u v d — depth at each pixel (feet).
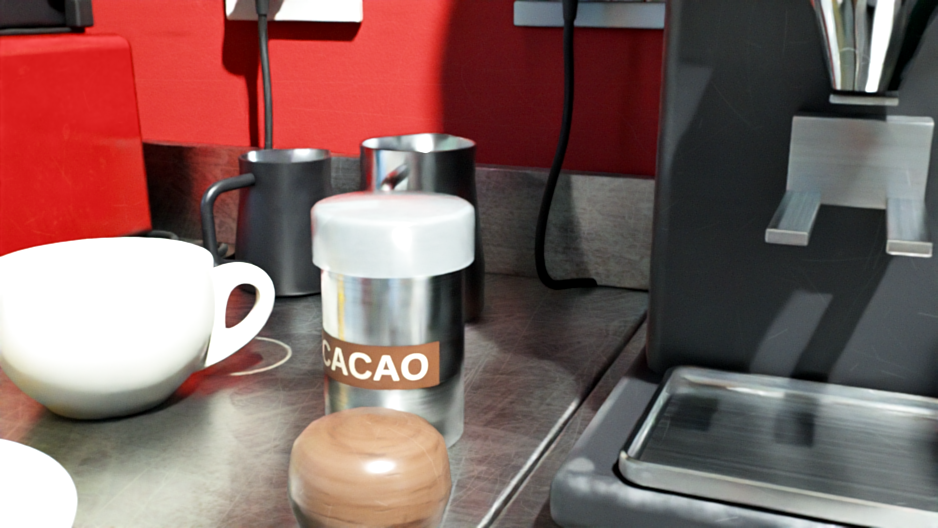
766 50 1.369
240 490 1.376
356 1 2.469
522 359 1.886
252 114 2.691
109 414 1.591
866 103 1.218
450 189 2.008
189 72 2.734
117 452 1.487
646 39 2.263
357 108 2.571
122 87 2.525
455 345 1.471
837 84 1.136
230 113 2.716
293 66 2.611
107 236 2.531
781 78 1.371
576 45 2.325
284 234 2.214
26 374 1.519
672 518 1.170
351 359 1.431
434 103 2.490
